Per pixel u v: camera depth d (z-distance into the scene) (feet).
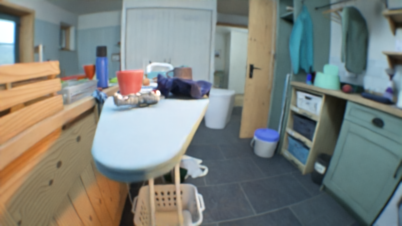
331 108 4.317
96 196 2.085
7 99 0.701
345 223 2.691
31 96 0.981
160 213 3.433
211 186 4.526
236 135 8.145
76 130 1.753
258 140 6.058
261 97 7.317
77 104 1.741
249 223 3.231
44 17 5.833
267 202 3.855
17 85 1.245
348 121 3.241
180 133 0.953
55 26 7.047
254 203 3.852
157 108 1.454
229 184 4.622
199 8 8.806
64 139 1.476
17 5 3.678
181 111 1.391
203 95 1.902
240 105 14.400
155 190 3.388
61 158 1.381
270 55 6.798
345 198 3.041
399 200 1.616
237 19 11.784
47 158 1.145
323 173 4.169
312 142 4.593
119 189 3.179
